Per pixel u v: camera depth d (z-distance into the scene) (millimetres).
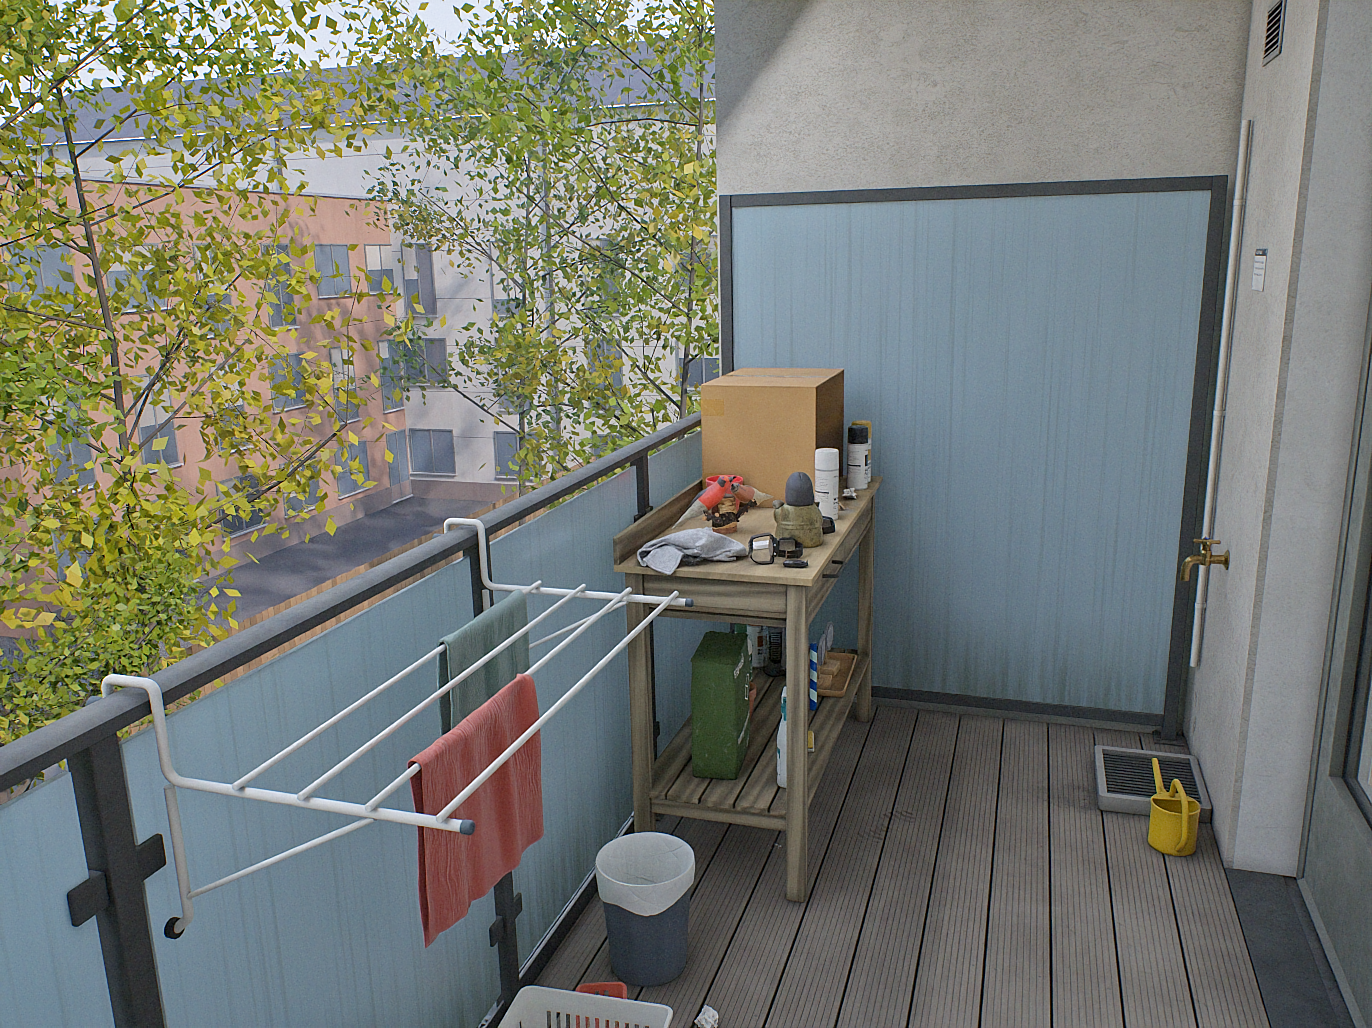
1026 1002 2324
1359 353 2444
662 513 2901
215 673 1378
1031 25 3289
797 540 2666
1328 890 2485
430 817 1185
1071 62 3280
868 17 3425
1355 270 2409
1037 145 3362
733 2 3540
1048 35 3281
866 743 3560
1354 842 2317
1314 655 2623
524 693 1531
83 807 1230
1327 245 2414
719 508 2867
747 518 3041
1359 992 2231
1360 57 2314
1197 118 3212
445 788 1339
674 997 2365
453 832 1357
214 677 1376
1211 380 3367
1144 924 2581
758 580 2508
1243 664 2716
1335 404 2483
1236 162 3208
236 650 1419
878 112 3482
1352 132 2350
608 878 2339
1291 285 2454
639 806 2778
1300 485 2545
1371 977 2164
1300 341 2475
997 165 3411
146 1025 1306
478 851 1419
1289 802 2723
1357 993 2244
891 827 3039
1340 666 2488
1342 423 2488
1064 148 3341
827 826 3052
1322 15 2317
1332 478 2521
